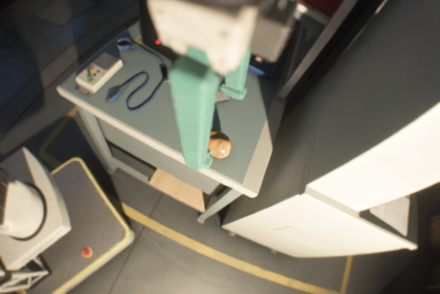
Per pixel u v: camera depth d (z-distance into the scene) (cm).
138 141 83.3
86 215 86.4
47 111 131.1
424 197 196.2
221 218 131.1
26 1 182.9
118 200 119.4
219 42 11.2
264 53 13.7
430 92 23.4
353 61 55.5
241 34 10.2
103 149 99.7
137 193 124.7
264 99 79.8
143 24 68.6
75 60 158.5
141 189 126.6
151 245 112.6
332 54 76.4
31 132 120.4
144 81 69.5
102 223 87.1
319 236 74.7
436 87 22.3
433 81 23.2
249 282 115.3
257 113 75.5
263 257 125.0
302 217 65.3
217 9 9.6
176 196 111.1
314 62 95.0
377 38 45.3
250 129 71.2
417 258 151.8
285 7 11.2
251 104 76.8
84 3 199.8
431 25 25.1
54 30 169.4
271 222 80.6
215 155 59.4
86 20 186.1
